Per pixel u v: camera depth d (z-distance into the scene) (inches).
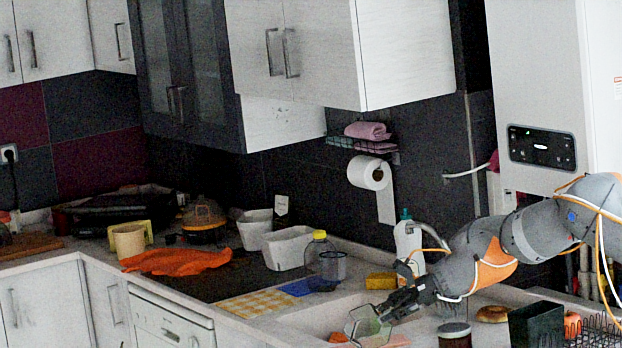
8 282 192.87
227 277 175.64
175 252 186.17
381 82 148.58
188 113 183.40
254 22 163.34
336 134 177.28
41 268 195.37
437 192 161.01
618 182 122.60
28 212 217.21
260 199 198.37
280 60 160.02
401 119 164.19
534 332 132.78
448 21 152.40
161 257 185.26
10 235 211.36
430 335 145.47
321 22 150.80
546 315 133.37
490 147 155.03
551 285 162.66
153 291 176.74
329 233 183.91
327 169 180.95
